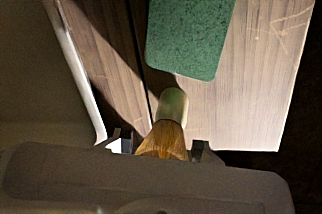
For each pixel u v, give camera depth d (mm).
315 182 1542
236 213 186
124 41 259
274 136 339
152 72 282
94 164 184
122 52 267
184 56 238
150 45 232
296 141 1323
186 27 220
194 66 244
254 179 211
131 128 337
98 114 279
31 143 184
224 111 314
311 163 1431
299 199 1664
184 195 184
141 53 267
